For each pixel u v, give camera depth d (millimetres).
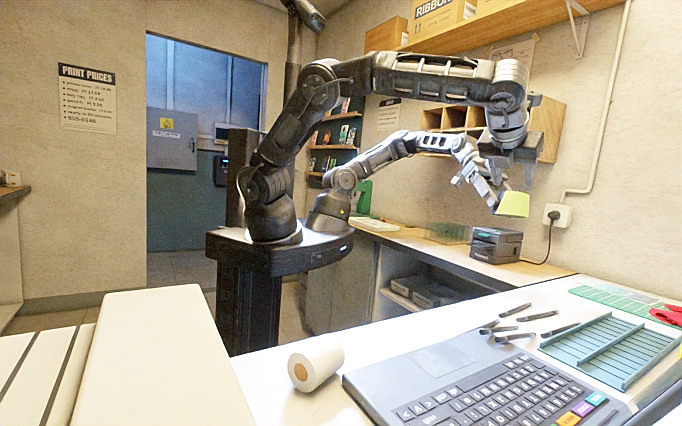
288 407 394
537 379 466
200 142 3810
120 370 180
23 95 1974
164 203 3717
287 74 976
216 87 3799
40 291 2182
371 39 1876
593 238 1138
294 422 372
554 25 1243
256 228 822
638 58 1033
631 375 506
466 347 540
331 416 386
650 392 244
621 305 858
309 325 2184
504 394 426
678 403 164
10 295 2086
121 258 2404
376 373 448
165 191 3700
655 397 179
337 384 444
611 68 1092
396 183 2021
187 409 157
